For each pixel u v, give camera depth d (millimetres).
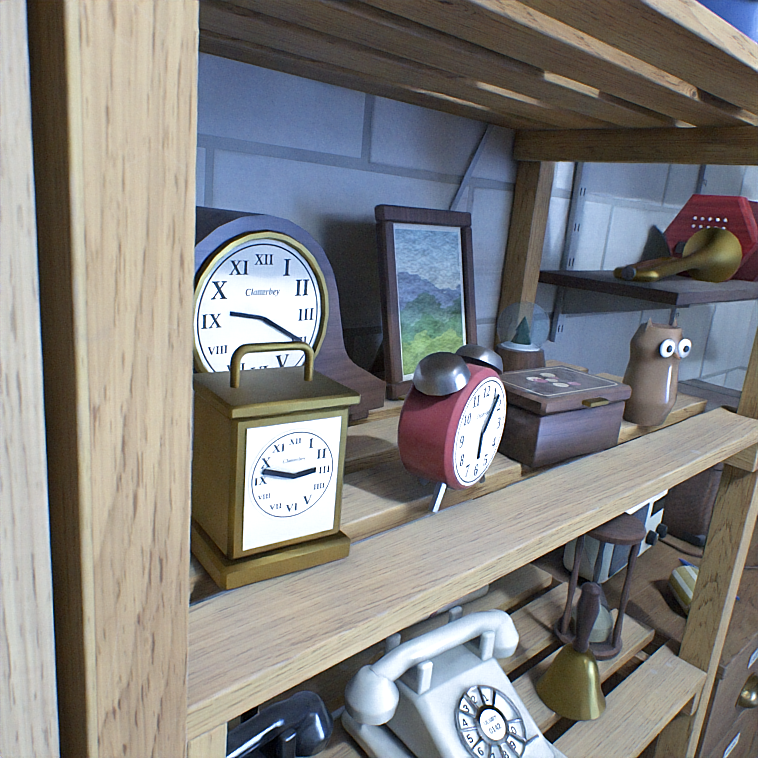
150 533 257
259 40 597
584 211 1253
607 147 937
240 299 551
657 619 1095
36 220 234
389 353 776
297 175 794
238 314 552
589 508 541
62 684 278
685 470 665
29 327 208
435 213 825
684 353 762
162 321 239
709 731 1048
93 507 238
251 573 387
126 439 240
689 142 856
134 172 219
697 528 1354
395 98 848
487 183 1040
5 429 211
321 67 695
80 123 204
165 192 228
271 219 555
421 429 486
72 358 223
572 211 1209
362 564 425
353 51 607
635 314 1508
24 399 213
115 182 215
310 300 607
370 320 937
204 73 686
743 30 654
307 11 491
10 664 232
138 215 223
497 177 1051
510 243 1101
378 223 762
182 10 216
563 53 544
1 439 211
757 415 854
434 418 480
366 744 735
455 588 422
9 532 220
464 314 889
